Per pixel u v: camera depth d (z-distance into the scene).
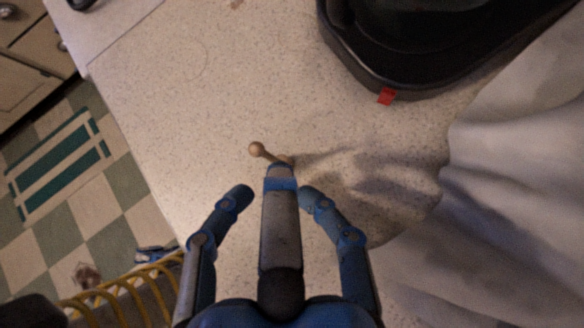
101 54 0.330
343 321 0.074
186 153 0.288
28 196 1.467
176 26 0.312
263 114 0.276
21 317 0.052
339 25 0.184
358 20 0.227
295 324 0.076
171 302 0.778
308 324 0.074
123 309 0.631
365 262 0.133
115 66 0.323
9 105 1.327
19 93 1.306
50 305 0.056
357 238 0.146
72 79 1.492
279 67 0.279
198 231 0.148
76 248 1.367
